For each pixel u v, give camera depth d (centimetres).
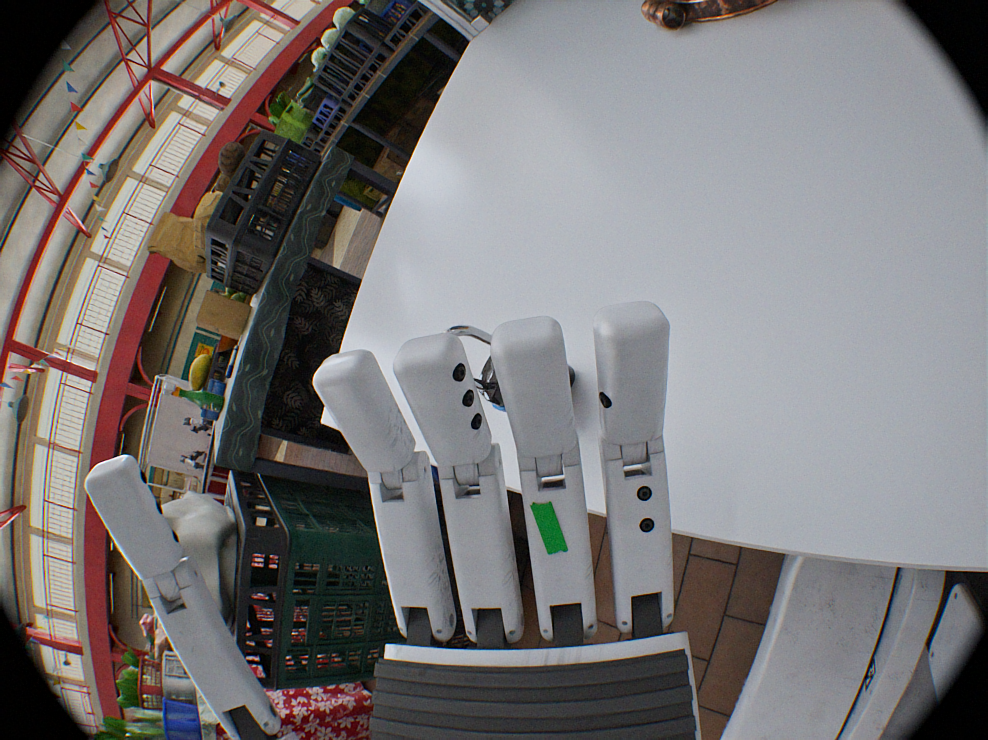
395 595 8.6
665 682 5.6
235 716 5.6
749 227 12.0
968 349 5.3
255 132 829.6
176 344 810.5
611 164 18.5
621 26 21.9
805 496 8.5
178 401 419.4
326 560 66.1
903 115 6.9
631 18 21.3
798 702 25.5
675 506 11.5
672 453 12.2
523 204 23.5
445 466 8.3
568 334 17.4
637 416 7.2
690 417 12.1
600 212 18.1
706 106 14.5
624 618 7.6
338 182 97.5
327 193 95.3
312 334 191.1
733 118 13.2
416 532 8.6
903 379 7.0
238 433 80.0
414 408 7.3
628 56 20.2
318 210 93.9
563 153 22.0
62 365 505.6
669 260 14.4
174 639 5.5
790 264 10.5
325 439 194.5
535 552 8.1
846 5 8.2
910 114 6.7
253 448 82.3
